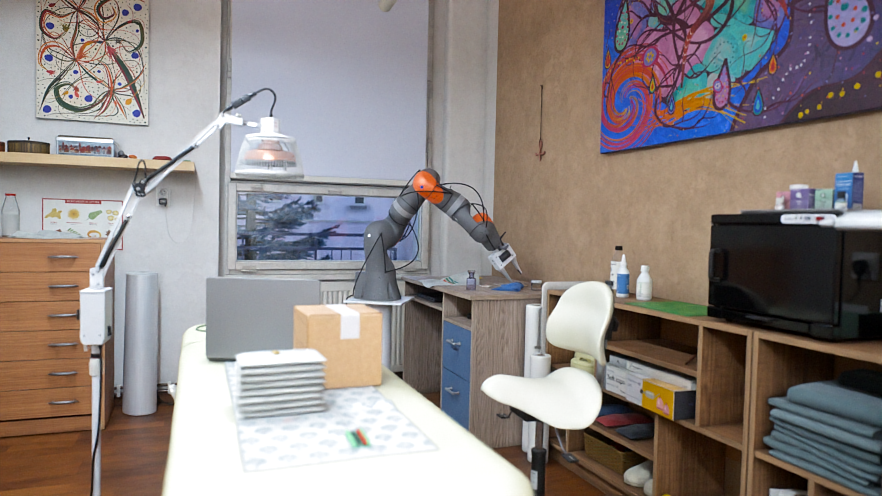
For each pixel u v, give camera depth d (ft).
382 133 13.810
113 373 11.749
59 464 9.138
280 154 6.689
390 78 13.817
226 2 12.815
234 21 12.621
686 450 7.630
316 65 13.236
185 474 3.573
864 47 6.176
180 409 4.892
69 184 11.626
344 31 13.412
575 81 11.128
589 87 10.729
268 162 6.686
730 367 6.978
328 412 4.728
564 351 9.921
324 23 13.255
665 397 7.196
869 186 6.247
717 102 7.919
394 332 13.931
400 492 3.376
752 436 6.186
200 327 8.330
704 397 6.864
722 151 8.000
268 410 4.583
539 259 12.253
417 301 12.521
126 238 12.004
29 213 11.422
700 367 6.839
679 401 7.092
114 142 11.259
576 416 6.586
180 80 12.215
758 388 6.162
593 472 8.656
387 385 5.568
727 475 7.888
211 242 12.551
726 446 7.833
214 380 5.603
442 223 14.584
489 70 14.422
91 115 11.636
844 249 5.515
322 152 13.363
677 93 8.581
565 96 11.428
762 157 7.433
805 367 6.377
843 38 6.378
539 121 12.291
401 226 11.503
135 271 11.675
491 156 14.292
